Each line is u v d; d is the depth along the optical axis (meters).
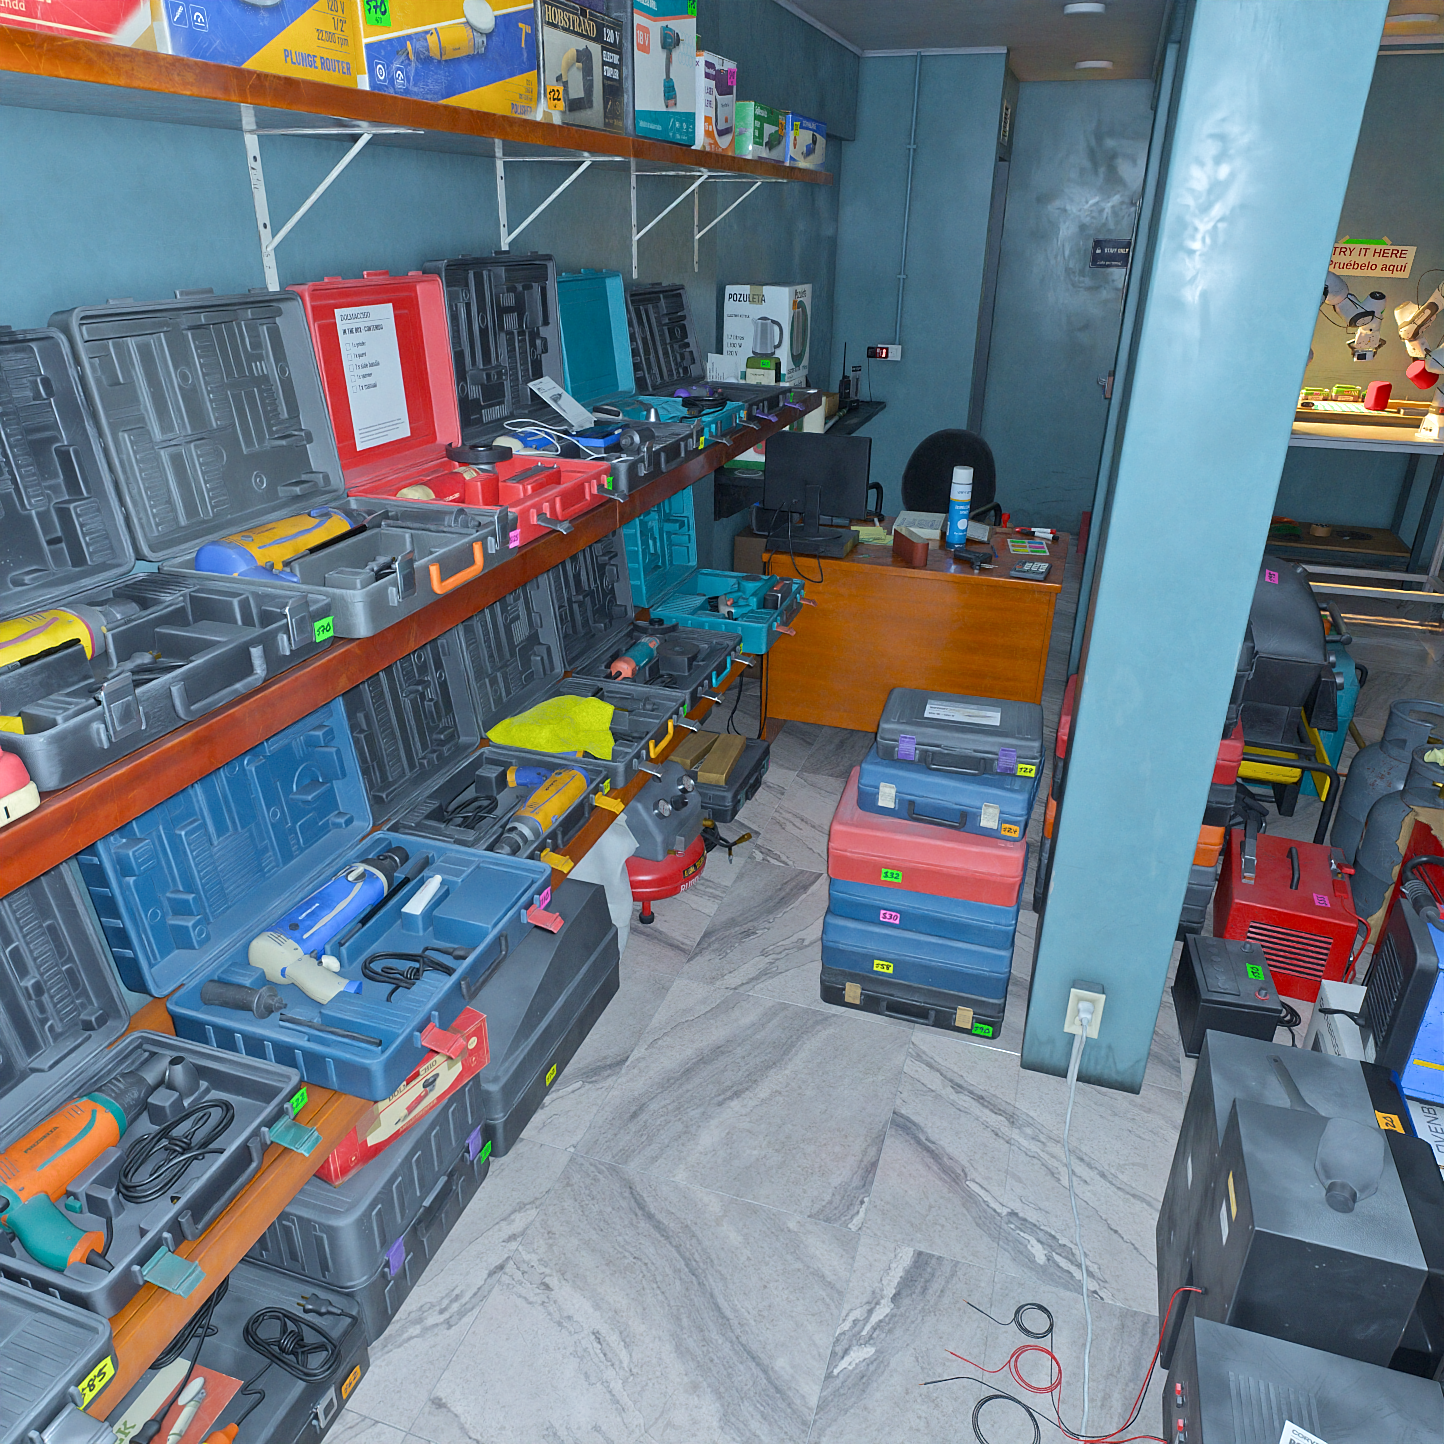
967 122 4.887
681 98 2.155
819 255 4.986
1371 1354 1.344
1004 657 3.461
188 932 1.597
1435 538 6.104
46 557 1.334
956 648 3.500
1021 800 2.321
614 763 2.256
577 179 2.565
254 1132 1.355
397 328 1.962
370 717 2.039
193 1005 1.578
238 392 1.611
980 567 3.433
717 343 3.841
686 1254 2.016
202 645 1.251
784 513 4.263
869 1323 1.895
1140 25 4.175
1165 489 1.894
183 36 1.019
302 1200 1.749
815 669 3.687
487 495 1.942
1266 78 1.625
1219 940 2.609
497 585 1.679
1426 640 5.092
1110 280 6.109
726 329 3.775
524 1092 2.238
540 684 2.605
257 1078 1.445
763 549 4.307
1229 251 1.726
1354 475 6.108
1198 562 1.924
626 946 2.865
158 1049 1.492
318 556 1.511
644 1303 1.924
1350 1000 2.225
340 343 1.820
